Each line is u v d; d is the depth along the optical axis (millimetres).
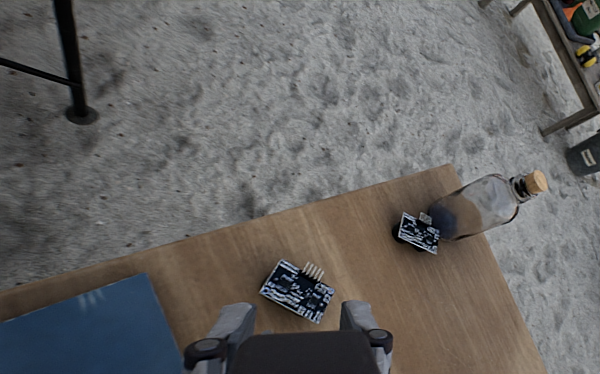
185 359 103
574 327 1704
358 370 51
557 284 1743
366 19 1495
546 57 2882
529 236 1731
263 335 60
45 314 126
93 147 735
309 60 1207
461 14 2121
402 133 1387
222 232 183
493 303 301
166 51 903
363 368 52
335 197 235
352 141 1204
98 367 129
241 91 1000
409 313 241
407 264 255
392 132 1351
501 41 2380
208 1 1033
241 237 188
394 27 1610
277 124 1038
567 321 1683
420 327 242
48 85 723
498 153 1821
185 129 866
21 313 129
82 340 129
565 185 2227
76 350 127
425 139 1468
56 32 764
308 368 51
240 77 1013
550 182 2101
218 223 839
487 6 2438
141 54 861
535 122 2270
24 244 623
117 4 866
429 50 1738
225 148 913
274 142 1011
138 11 893
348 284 218
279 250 198
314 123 1126
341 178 1119
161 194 784
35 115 692
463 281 286
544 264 1730
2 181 632
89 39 800
